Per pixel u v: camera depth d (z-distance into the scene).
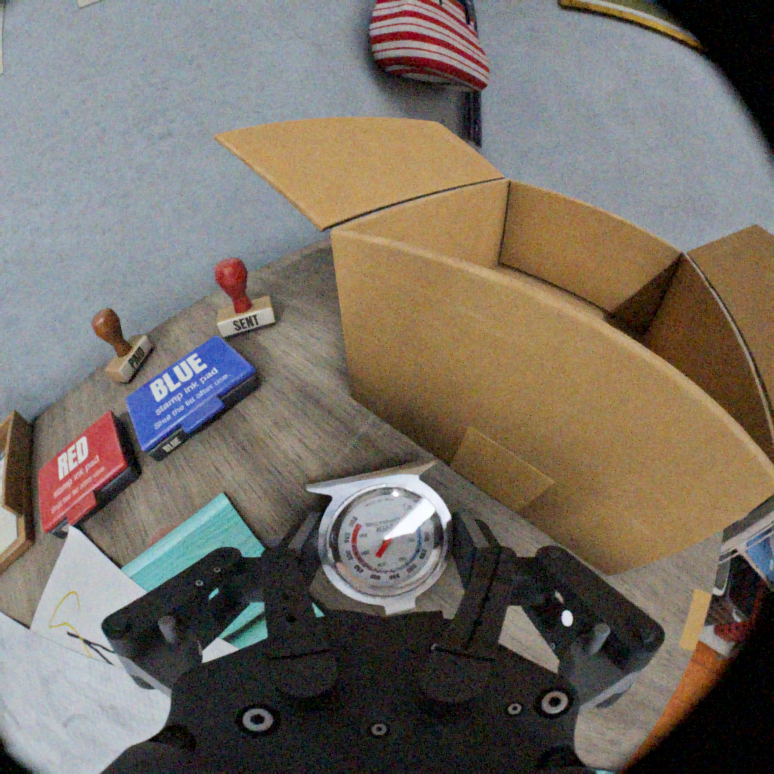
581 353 0.060
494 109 0.474
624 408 0.053
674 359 0.102
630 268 0.159
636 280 0.159
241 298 0.242
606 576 0.077
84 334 0.260
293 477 0.159
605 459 0.065
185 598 0.057
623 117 0.214
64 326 0.237
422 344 0.112
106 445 0.164
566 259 0.217
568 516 0.089
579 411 0.068
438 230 0.166
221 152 0.266
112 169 0.193
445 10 0.165
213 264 0.345
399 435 0.169
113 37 0.084
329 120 0.156
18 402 0.215
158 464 0.174
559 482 0.087
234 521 0.140
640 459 0.052
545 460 0.089
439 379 0.116
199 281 0.343
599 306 0.210
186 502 0.153
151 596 0.054
